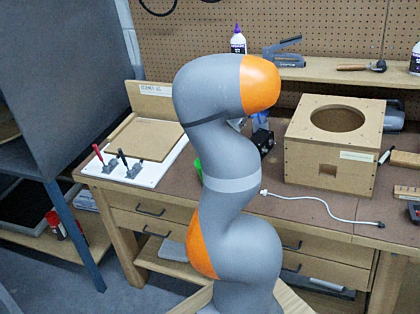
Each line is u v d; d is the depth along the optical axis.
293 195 1.394
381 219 1.256
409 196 1.292
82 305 2.140
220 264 0.920
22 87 1.487
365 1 1.450
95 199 1.789
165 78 2.051
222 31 1.757
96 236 2.293
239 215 0.970
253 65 0.747
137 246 2.051
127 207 1.688
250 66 0.745
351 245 1.284
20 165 1.772
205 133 0.798
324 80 1.497
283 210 1.343
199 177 1.541
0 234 2.413
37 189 2.693
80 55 1.744
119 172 1.614
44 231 2.383
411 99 1.601
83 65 1.770
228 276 0.933
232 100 0.750
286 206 1.356
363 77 1.457
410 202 1.247
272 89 0.762
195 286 2.142
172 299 2.097
